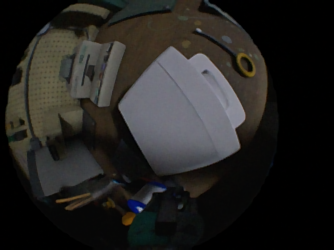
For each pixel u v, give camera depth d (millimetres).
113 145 298
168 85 69
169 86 69
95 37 308
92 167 397
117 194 391
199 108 58
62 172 285
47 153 309
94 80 241
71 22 141
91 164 410
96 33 295
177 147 75
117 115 258
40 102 252
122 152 214
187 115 65
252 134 76
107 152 335
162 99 75
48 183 189
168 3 83
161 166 89
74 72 197
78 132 449
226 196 637
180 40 123
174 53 60
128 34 188
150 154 96
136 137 104
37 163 218
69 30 172
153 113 84
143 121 93
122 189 337
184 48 124
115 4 124
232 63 80
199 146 62
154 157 93
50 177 221
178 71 62
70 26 151
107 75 211
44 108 284
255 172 365
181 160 74
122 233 1434
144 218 53
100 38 273
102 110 304
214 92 50
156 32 144
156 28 141
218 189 747
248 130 82
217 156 53
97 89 225
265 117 143
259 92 55
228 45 70
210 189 826
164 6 90
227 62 86
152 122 86
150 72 77
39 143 280
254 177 351
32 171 157
